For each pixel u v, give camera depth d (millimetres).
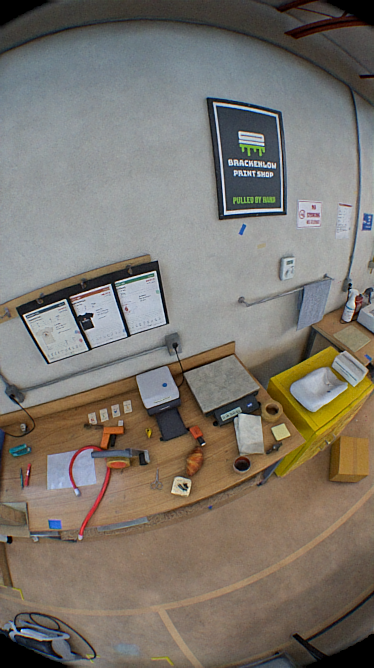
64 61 264
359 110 669
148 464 895
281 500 1273
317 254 1269
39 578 632
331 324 1555
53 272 785
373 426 1543
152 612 570
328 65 418
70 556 918
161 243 900
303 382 1069
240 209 923
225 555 982
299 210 1034
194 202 845
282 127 709
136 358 1186
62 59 252
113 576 830
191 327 1209
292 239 1131
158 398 1052
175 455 926
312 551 839
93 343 974
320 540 893
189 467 842
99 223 758
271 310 1378
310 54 372
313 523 1035
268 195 923
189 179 780
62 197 643
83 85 388
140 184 729
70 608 454
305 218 1077
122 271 859
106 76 393
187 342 1258
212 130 661
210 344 1334
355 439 1349
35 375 993
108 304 903
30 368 961
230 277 1124
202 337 1279
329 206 1087
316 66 442
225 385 1163
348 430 1608
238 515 1243
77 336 914
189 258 986
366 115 696
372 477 1151
